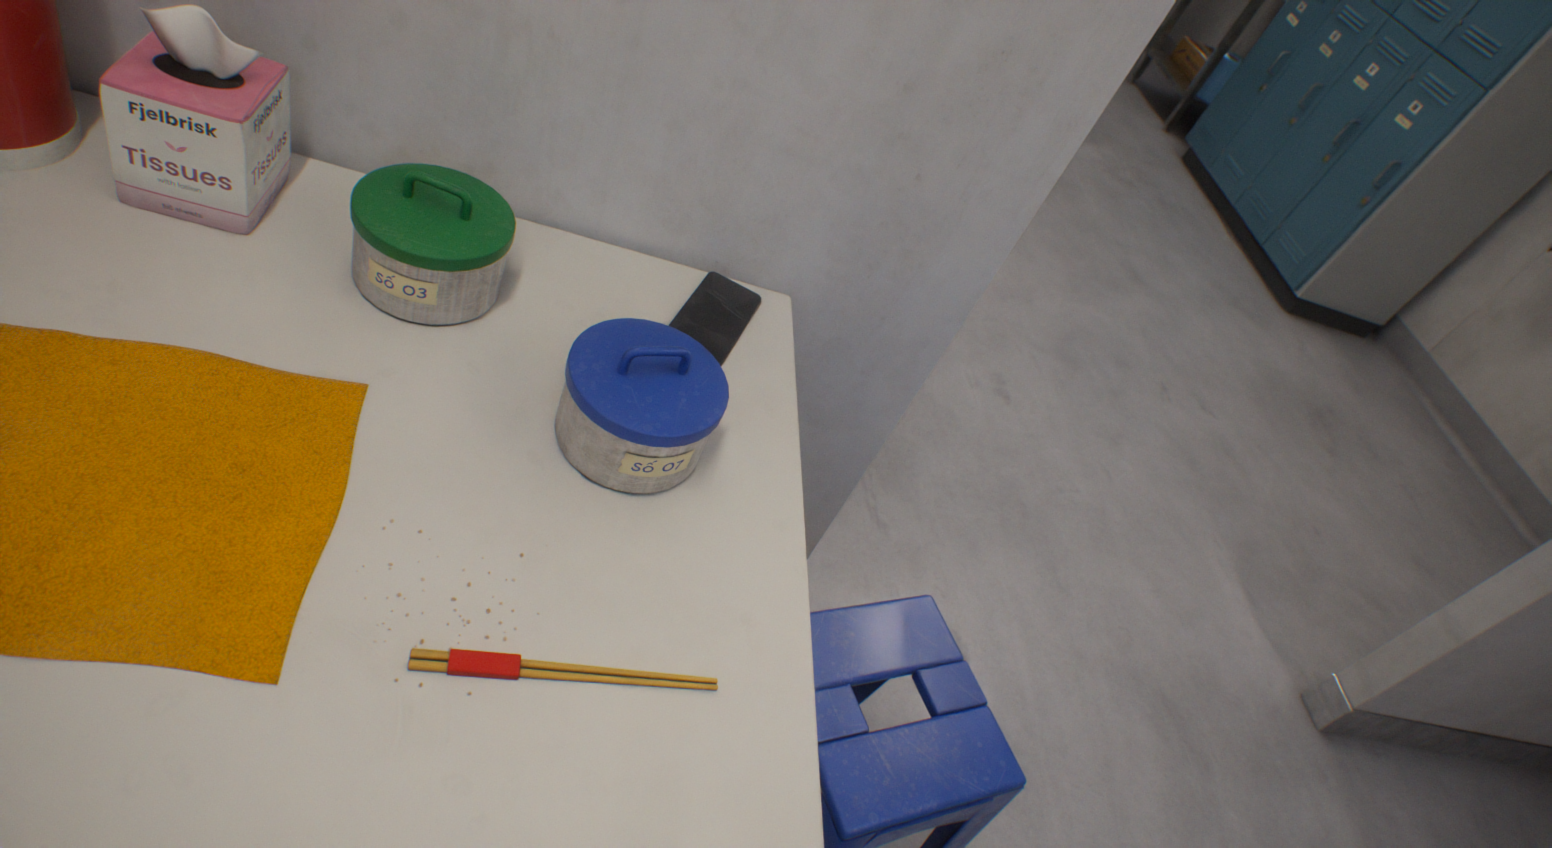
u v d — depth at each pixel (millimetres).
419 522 713
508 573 710
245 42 890
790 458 913
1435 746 2072
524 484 774
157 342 740
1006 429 2364
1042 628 1919
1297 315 3578
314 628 627
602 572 742
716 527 818
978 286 1121
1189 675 1979
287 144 900
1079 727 1771
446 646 652
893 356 1200
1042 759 1687
